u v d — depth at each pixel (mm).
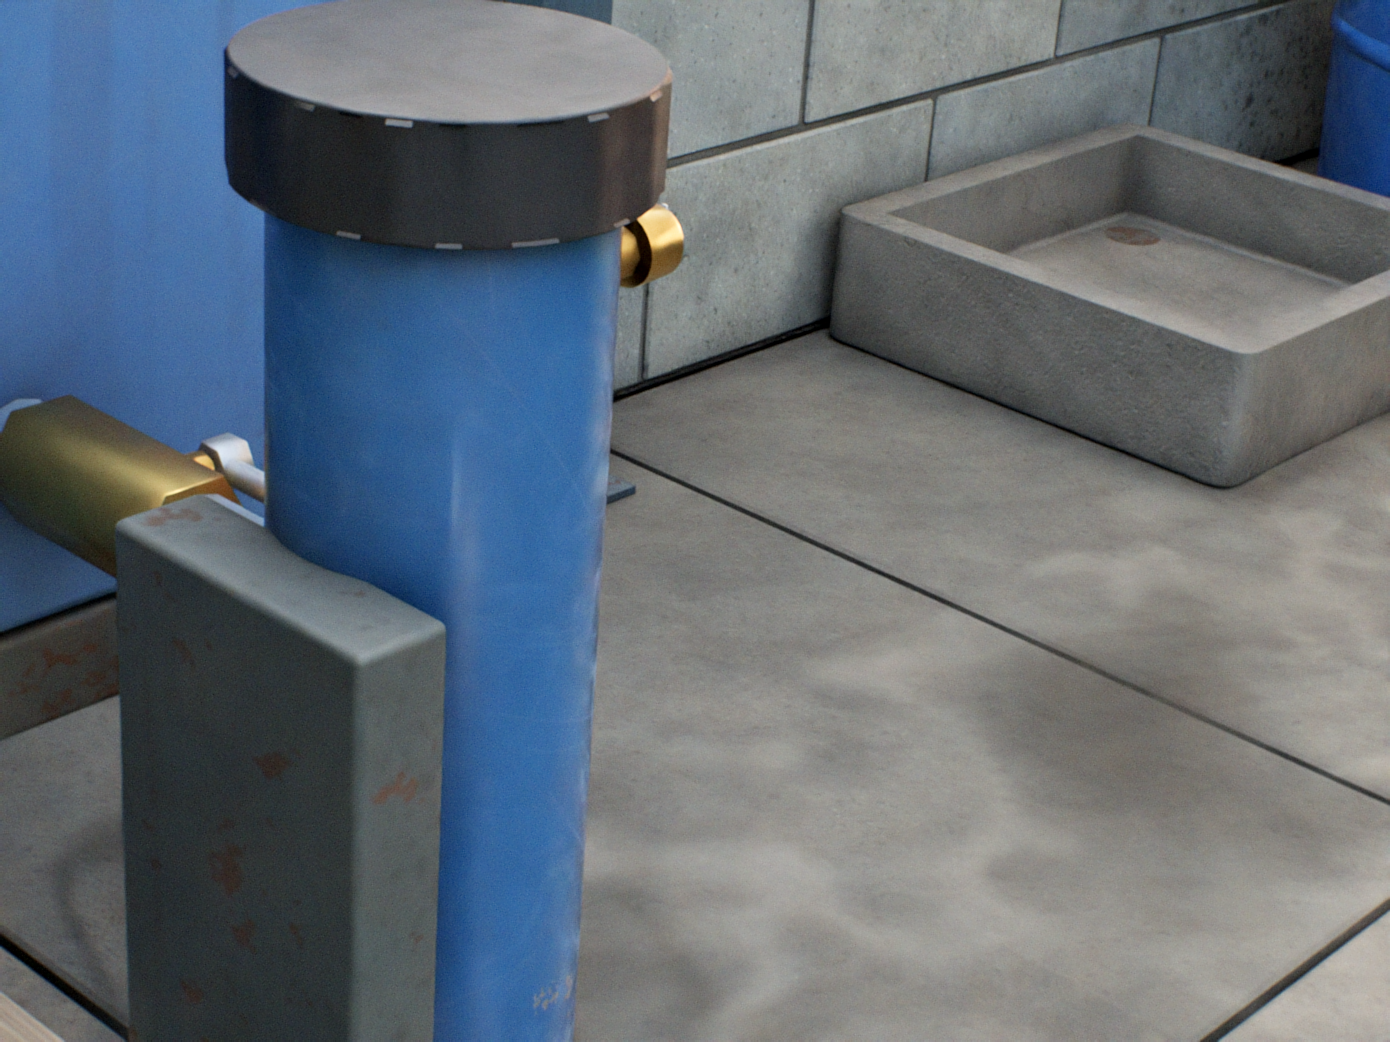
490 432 653
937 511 2204
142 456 801
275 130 622
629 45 673
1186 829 1772
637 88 639
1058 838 1751
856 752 1834
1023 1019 1565
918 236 2438
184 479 788
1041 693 1930
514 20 688
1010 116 2698
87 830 1678
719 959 1599
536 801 711
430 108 612
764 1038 1530
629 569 2066
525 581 677
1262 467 2312
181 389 894
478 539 665
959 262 2404
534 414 657
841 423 2359
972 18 2588
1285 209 2691
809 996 1571
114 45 825
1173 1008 1585
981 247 2423
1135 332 2292
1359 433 2422
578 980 1569
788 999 1566
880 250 2465
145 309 871
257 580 665
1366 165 2805
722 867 1691
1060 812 1781
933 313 2442
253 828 685
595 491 689
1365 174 2809
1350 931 1687
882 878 1692
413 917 682
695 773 1794
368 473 657
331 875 666
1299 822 1791
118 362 870
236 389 913
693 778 1788
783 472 2253
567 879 738
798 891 1672
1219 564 2149
